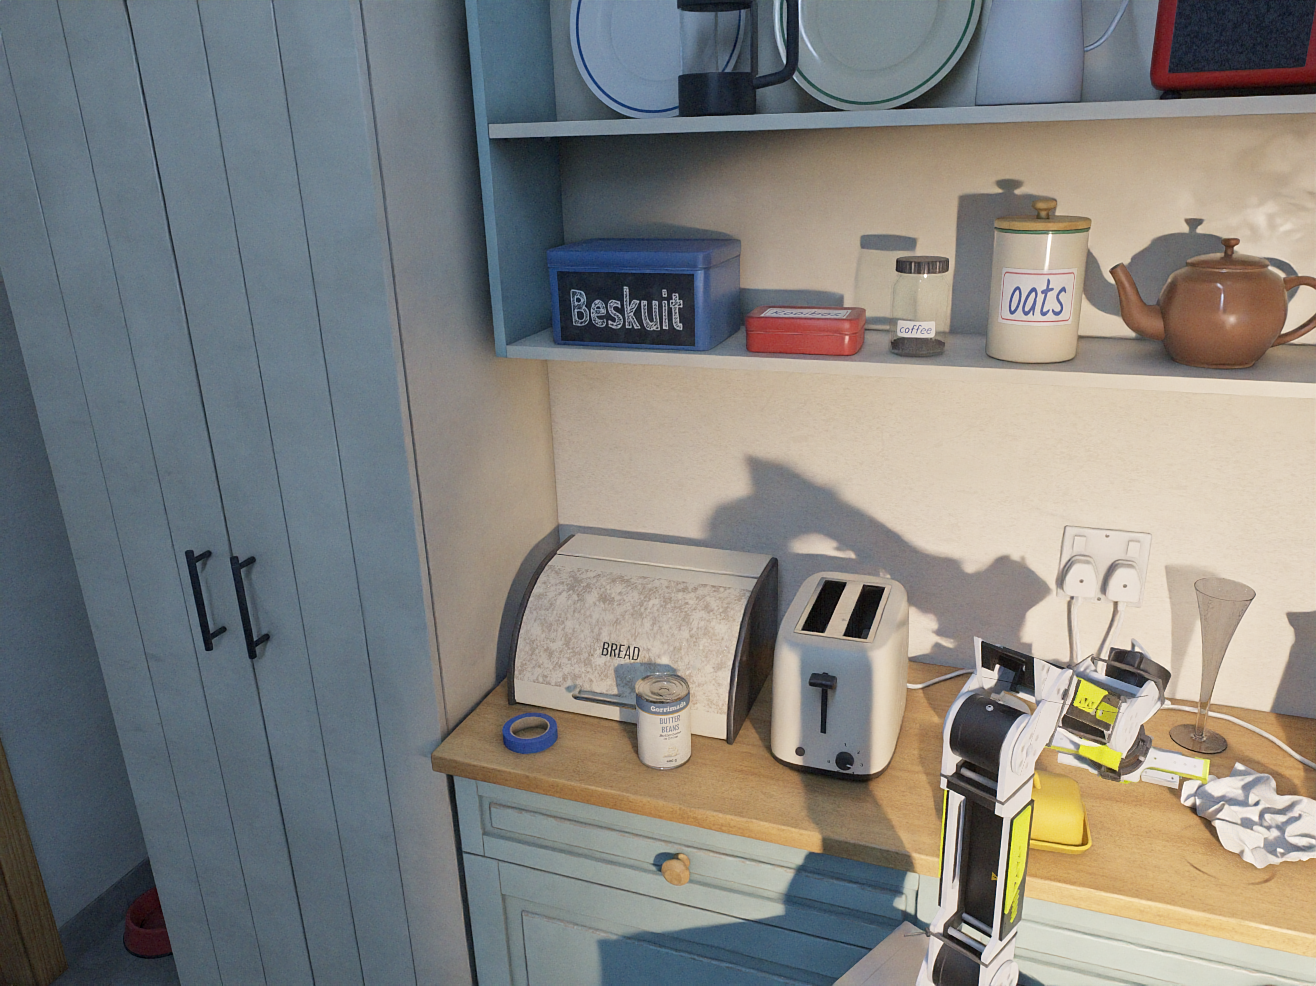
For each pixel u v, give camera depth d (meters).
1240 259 1.149
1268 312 1.134
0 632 2.023
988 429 1.466
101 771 2.283
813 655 1.289
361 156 1.195
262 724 1.593
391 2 1.200
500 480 1.560
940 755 1.378
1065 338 1.224
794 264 1.474
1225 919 1.084
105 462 1.518
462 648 1.497
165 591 1.568
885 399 1.504
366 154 1.192
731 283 1.427
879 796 1.297
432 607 1.415
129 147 1.308
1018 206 1.345
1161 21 1.104
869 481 1.555
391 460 1.330
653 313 1.364
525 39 1.414
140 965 2.234
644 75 1.427
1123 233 1.312
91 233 1.379
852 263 1.445
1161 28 1.105
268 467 1.409
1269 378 1.131
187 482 1.473
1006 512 1.497
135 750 1.728
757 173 1.449
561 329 1.420
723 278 1.388
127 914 2.299
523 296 1.477
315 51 1.170
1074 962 1.199
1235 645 1.447
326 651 1.489
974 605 1.563
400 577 1.392
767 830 1.256
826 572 1.503
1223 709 1.464
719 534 1.676
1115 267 1.204
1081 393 1.405
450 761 1.407
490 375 1.502
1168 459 1.395
